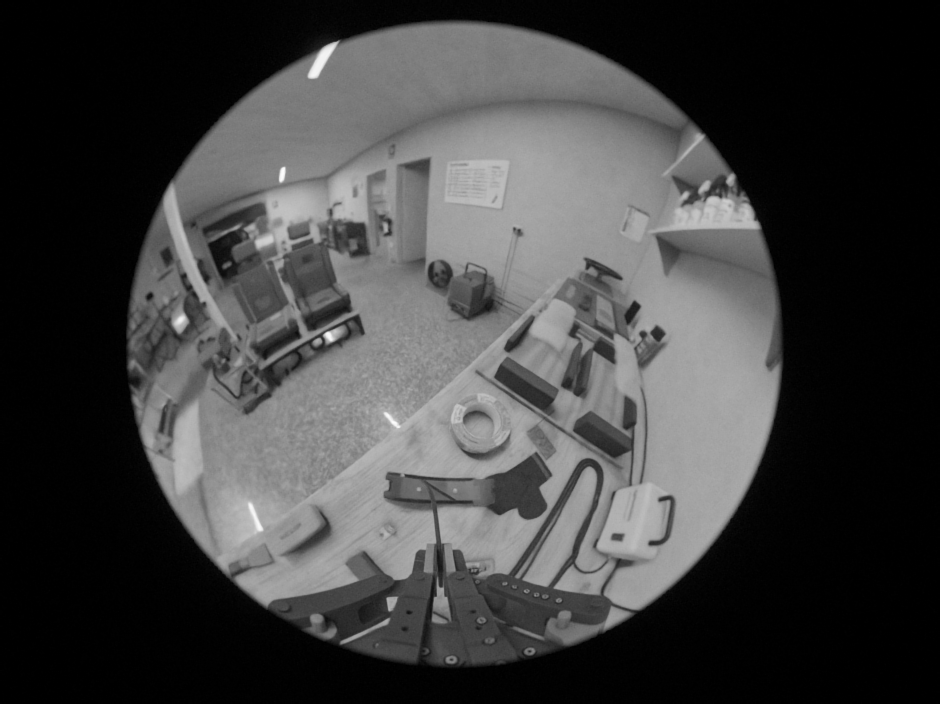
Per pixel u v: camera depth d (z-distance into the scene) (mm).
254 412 909
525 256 1749
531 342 545
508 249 1834
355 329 1832
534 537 179
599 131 494
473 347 1804
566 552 145
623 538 100
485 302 2217
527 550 160
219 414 724
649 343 463
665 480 158
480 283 1893
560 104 479
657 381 398
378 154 2008
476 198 1679
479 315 2237
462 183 1648
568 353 525
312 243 1240
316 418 1059
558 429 349
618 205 840
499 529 198
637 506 130
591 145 638
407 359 1606
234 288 752
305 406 1104
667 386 331
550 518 203
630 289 1073
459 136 1236
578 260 1386
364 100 587
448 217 2080
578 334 640
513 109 734
